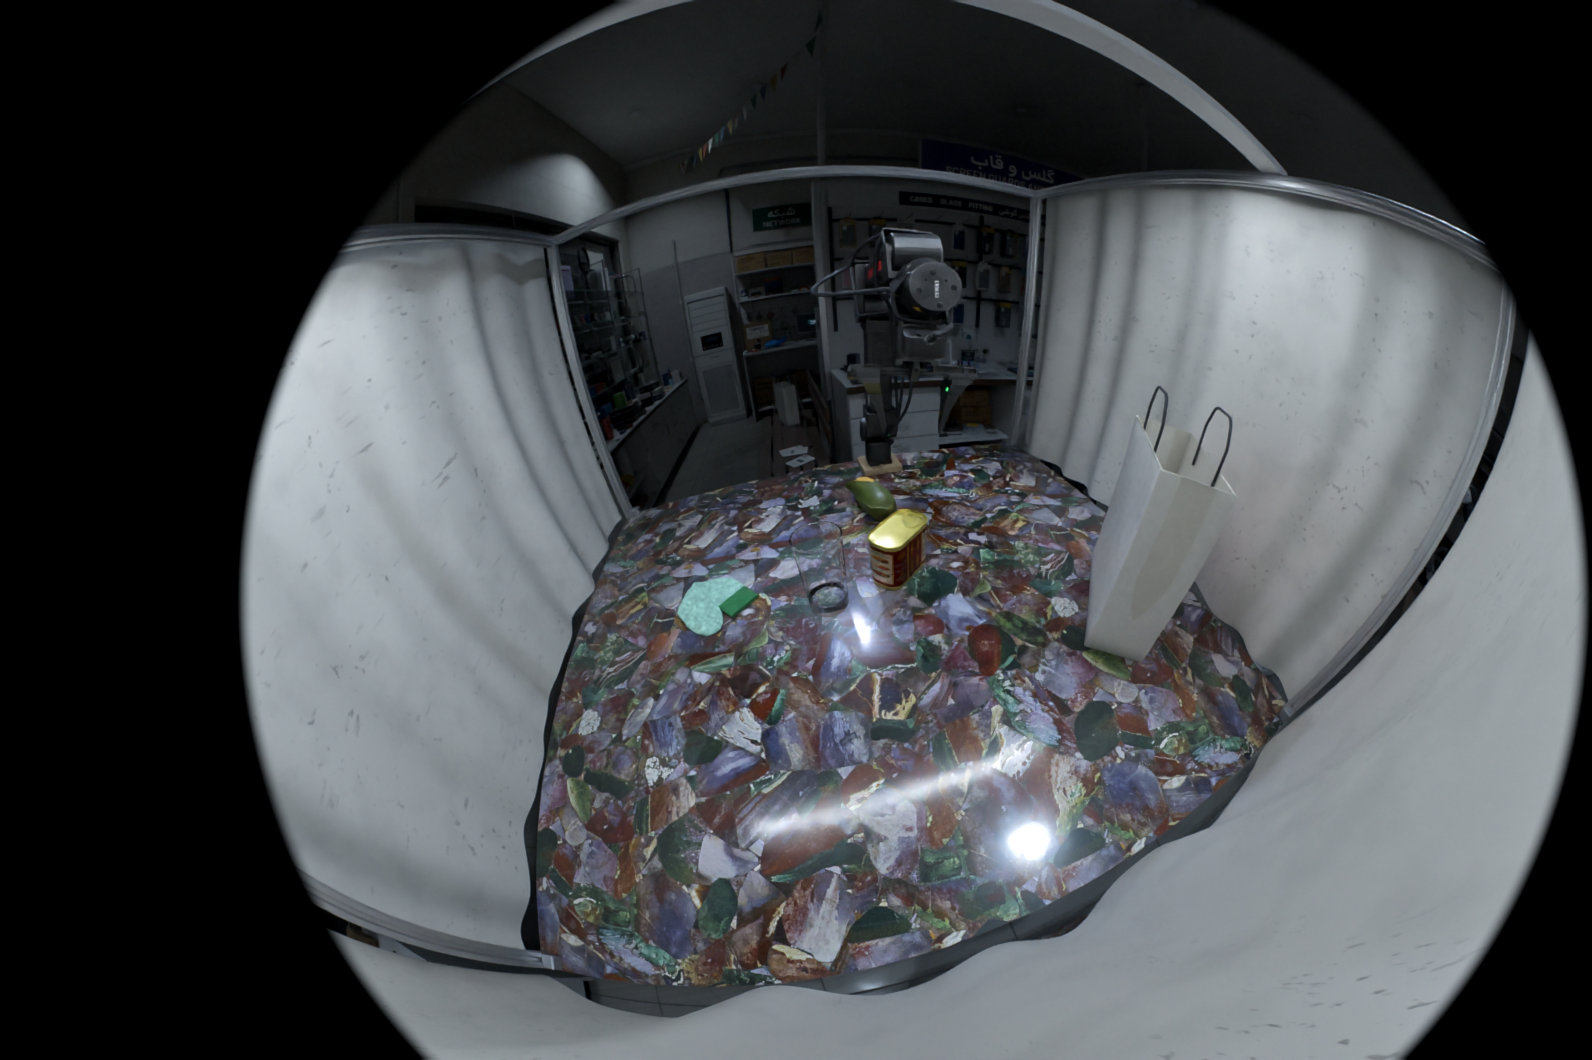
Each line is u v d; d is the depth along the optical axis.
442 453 0.193
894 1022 0.135
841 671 0.464
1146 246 0.382
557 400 0.472
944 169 1.257
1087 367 0.664
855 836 0.321
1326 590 0.318
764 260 2.907
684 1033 0.081
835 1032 0.125
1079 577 0.591
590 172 0.927
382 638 0.106
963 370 0.443
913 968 0.755
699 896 0.258
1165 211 0.305
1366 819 0.055
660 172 1.657
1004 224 1.584
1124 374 0.578
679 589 0.572
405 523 0.146
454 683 0.205
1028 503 0.758
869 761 0.380
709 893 0.262
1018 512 0.731
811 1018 0.143
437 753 0.154
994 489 0.798
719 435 3.773
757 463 3.075
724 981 0.198
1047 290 0.679
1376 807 0.053
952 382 0.428
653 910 0.236
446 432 0.194
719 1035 0.090
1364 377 0.174
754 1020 0.121
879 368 0.416
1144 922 0.162
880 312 0.541
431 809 0.118
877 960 0.232
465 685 0.224
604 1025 0.092
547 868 0.229
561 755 0.340
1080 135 1.677
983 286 1.845
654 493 2.612
